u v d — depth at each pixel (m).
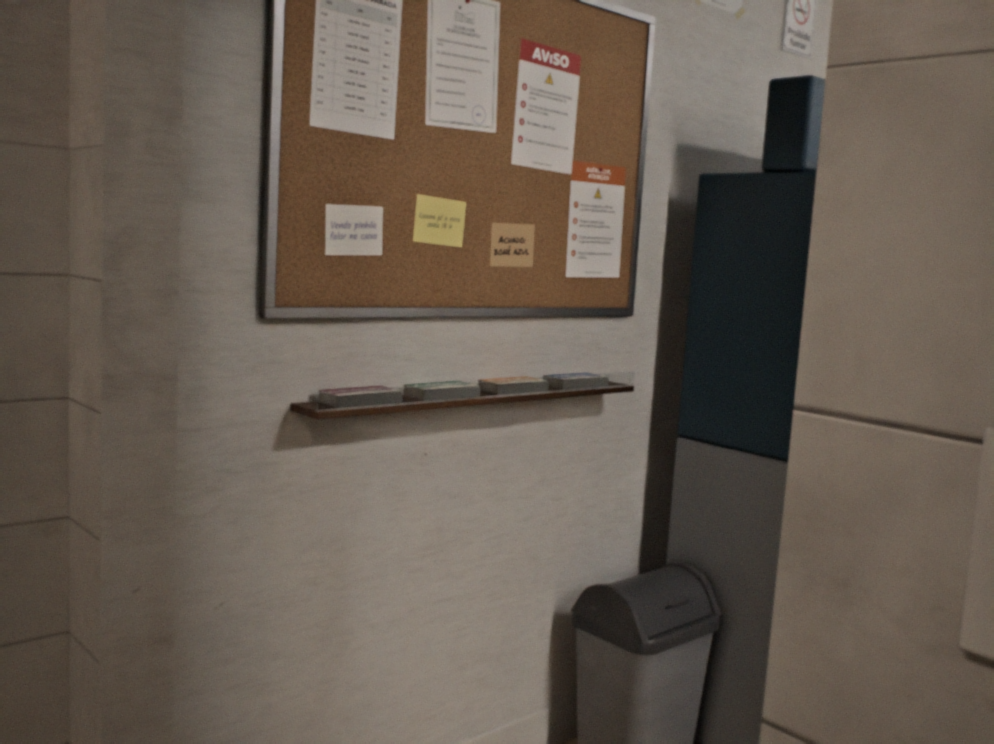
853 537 0.548
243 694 1.847
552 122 2.169
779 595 0.586
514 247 2.143
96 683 1.510
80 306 1.491
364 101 1.832
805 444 0.569
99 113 1.399
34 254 1.489
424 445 2.067
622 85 2.309
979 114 0.487
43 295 1.506
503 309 2.138
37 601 1.562
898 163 0.520
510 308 2.152
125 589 1.504
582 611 2.348
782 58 2.770
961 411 0.500
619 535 2.557
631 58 2.318
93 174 1.426
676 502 2.514
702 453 2.446
